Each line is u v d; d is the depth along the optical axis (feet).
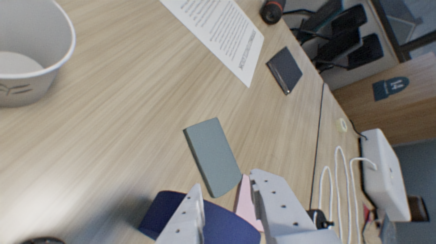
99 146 0.740
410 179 7.735
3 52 0.616
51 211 0.606
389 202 2.330
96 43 0.841
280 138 1.569
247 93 1.452
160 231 0.531
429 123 5.409
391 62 6.776
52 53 0.608
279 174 1.426
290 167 1.545
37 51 0.631
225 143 1.116
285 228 0.232
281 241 0.183
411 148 8.480
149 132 0.883
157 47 1.043
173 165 0.914
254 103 1.473
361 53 6.149
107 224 0.688
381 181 2.297
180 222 0.267
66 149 0.673
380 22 6.223
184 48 1.169
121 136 0.801
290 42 2.297
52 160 0.641
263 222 0.308
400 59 6.888
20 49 0.627
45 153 0.635
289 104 1.834
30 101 0.613
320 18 5.449
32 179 0.598
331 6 5.371
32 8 0.523
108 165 0.742
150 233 0.615
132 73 0.910
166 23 1.132
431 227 6.411
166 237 0.245
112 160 0.755
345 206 2.006
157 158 0.874
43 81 0.514
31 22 0.555
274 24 1.974
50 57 0.623
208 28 1.367
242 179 1.129
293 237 0.185
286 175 1.479
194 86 1.136
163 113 0.956
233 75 1.404
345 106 6.812
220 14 1.512
